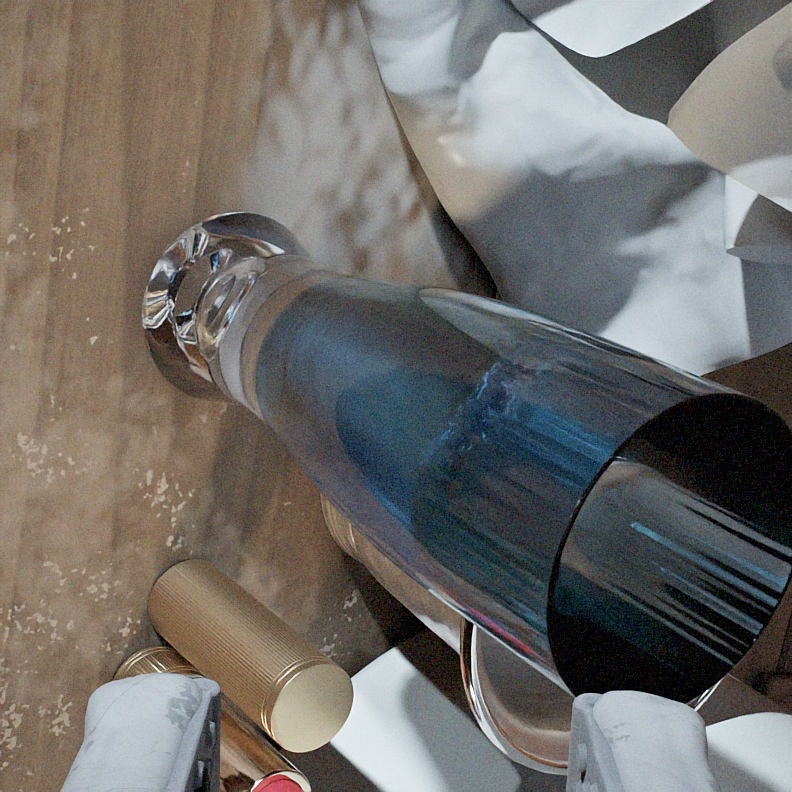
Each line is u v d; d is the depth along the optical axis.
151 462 0.368
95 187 0.339
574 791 0.174
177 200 0.351
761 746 0.371
